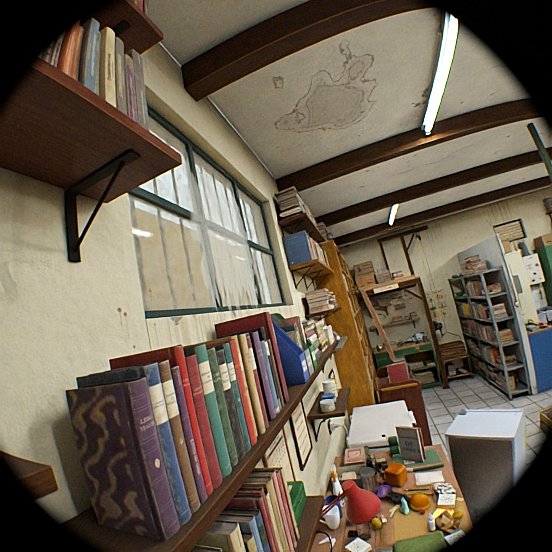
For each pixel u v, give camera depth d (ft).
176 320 2.554
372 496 3.086
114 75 1.446
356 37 4.119
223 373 1.801
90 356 1.670
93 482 1.172
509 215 16.839
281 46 3.587
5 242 1.333
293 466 4.136
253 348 2.403
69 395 1.245
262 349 2.502
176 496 1.148
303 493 2.756
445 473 4.766
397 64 4.827
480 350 14.639
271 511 1.914
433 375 17.883
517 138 8.526
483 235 17.391
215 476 1.426
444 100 6.108
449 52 4.217
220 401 1.685
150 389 1.212
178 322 2.573
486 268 12.590
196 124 4.073
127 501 1.093
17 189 1.446
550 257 14.614
